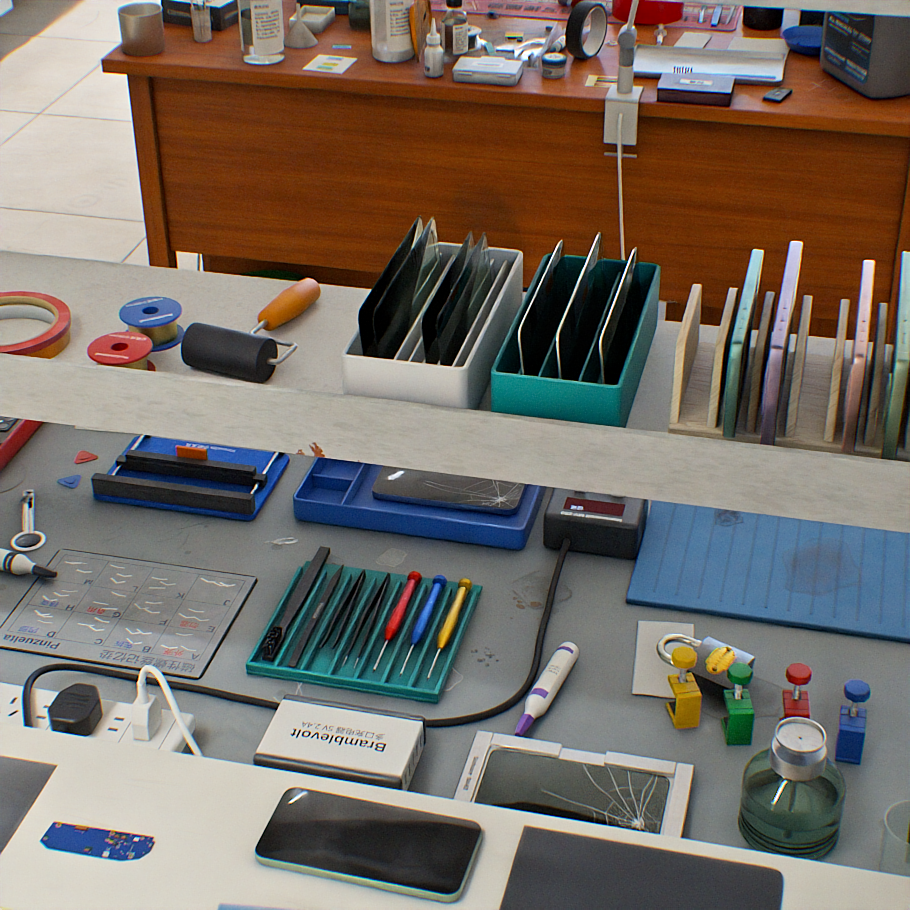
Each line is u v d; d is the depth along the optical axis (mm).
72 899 1126
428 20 2997
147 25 2825
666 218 2793
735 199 2746
